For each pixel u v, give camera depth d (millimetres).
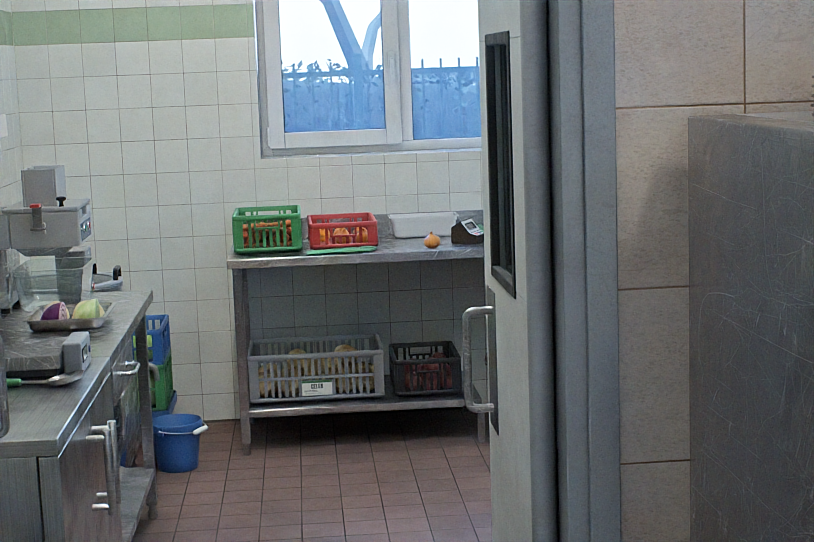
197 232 6585
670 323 2071
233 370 6695
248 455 6119
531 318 2117
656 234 2049
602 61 1994
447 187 6647
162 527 5189
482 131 2542
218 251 6606
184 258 6598
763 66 2025
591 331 2051
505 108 2439
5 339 4323
